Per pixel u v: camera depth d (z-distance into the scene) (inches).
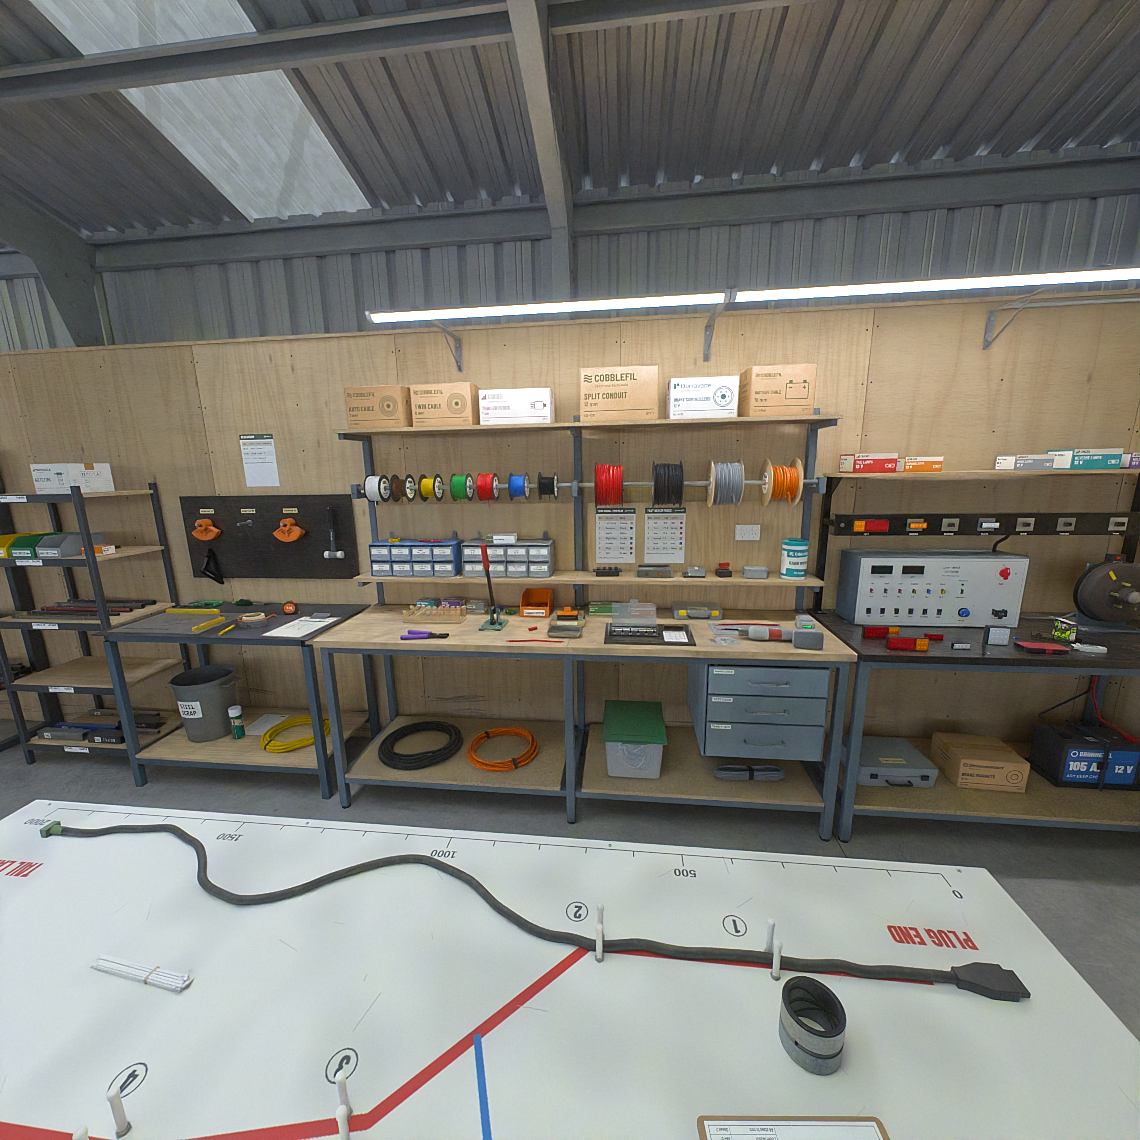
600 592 107.68
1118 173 92.01
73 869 40.43
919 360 93.29
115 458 117.54
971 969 30.43
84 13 72.80
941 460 89.46
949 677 105.11
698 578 97.83
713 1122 24.07
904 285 72.67
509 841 42.52
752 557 102.21
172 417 113.61
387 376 105.79
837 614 100.35
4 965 32.62
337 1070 26.57
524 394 91.85
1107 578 85.42
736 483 90.54
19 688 112.50
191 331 119.61
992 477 96.02
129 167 99.17
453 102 86.26
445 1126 24.23
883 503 99.37
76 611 116.40
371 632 94.96
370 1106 25.05
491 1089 25.63
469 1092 25.53
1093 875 80.47
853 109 85.58
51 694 133.06
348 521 113.02
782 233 100.71
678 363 98.38
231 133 91.52
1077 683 102.26
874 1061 26.50
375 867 39.78
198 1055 27.38
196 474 115.92
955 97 83.34
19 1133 24.28
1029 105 84.51
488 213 106.13
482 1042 27.73
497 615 97.41
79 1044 28.02
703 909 35.70
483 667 117.65
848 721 109.79
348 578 116.04
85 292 115.20
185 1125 24.46
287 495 113.45
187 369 110.76
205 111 87.37
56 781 110.46
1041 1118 24.09
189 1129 24.31
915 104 84.63
